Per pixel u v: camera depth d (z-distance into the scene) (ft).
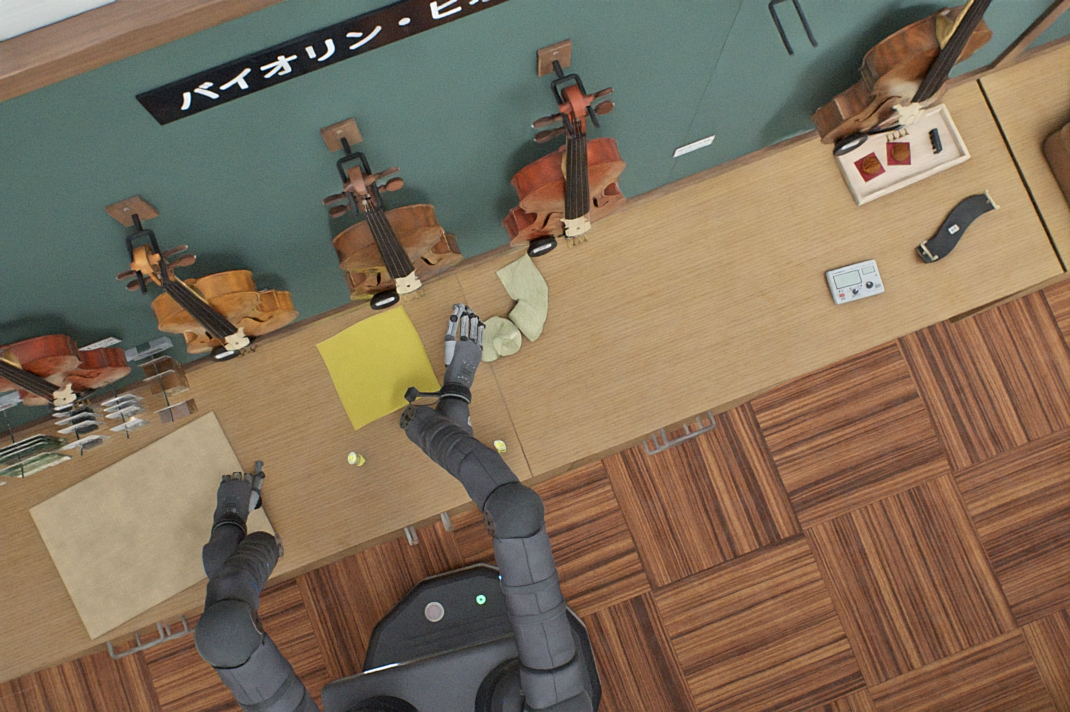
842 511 10.112
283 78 3.820
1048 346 10.331
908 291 7.726
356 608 9.980
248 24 3.422
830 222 7.794
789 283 7.732
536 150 5.669
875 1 5.402
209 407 7.601
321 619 9.966
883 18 5.704
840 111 6.121
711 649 9.937
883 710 9.866
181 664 9.908
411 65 4.142
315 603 9.986
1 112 3.380
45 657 7.364
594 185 5.403
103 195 4.234
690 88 5.631
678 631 9.959
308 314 7.172
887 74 5.497
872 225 7.792
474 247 7.103
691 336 7.678
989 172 7.848
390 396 7.610
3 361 4.716
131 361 6.671
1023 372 10.296
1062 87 7.938
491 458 6.097
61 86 3.364
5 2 2.989
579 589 10.009
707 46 5.131
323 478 7.534
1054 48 7.606
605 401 7.613
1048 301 10.391
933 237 7.781
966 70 7.446
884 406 10.248
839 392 10.266
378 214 4.693
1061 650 9.943
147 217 4.535
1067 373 10.296
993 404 10.253
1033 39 7.142
